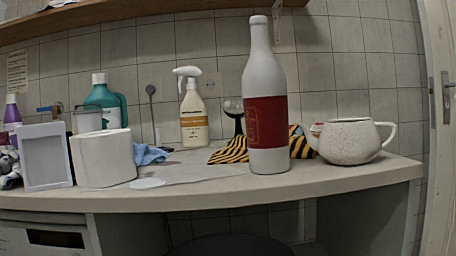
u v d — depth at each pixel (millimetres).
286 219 1147
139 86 1072
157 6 960
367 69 1133
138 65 1066
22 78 1025
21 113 1036
